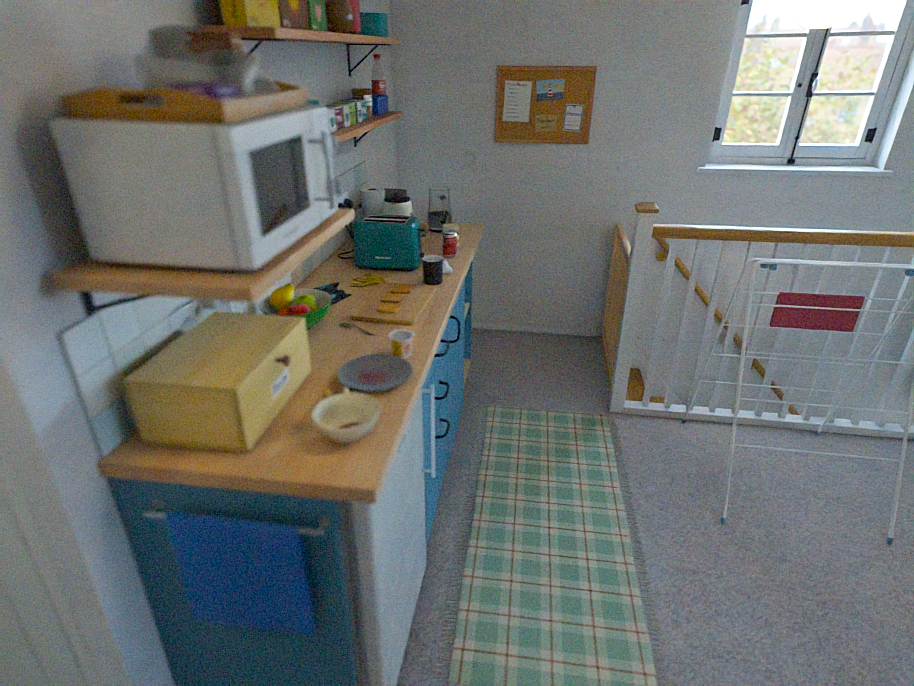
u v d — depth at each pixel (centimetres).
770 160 330.9
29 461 111.8
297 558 123.3
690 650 182.2
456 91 327.9
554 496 242.5
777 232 248.9
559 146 332.7
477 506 236.9
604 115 322.0
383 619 143.8
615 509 236.0
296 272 214.3
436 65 323.6
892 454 271.5
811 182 322.0
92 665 139.8
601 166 334.1
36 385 107.6
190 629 146.8
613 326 327.6
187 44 113.7
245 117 102.7
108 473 124.4
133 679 141.8
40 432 109.3
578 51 310.2
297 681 149.9
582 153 332.5
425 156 346.5
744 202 331.5
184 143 95.7
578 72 313.6
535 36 310.1
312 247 126.0
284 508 123.1
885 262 249.7
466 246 260.9
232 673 152.5
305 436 131.4
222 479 120.3
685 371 382.4
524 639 184.0
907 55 300.9
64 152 99.7
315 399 145.3
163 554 135.5
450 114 333.8
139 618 141.9
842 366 365.0
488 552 215.3
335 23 202.0
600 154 331.3
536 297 376.1
